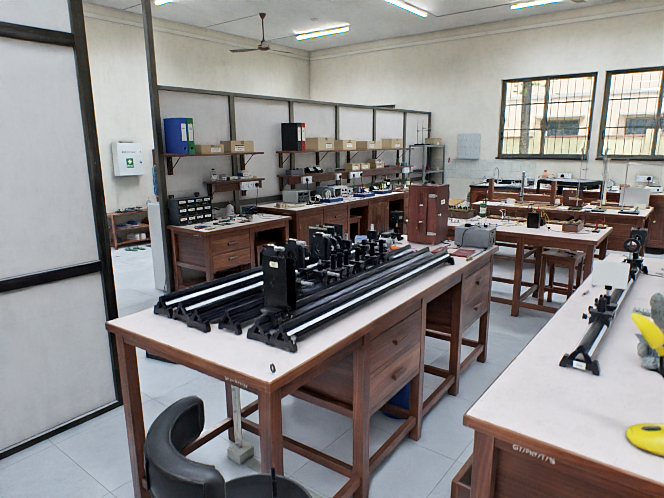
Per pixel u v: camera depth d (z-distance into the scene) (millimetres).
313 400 2208
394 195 7099
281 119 6045
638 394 1380
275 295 1810
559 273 5893
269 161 5978
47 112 2458
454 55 8676
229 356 1647
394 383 2272
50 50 2431
